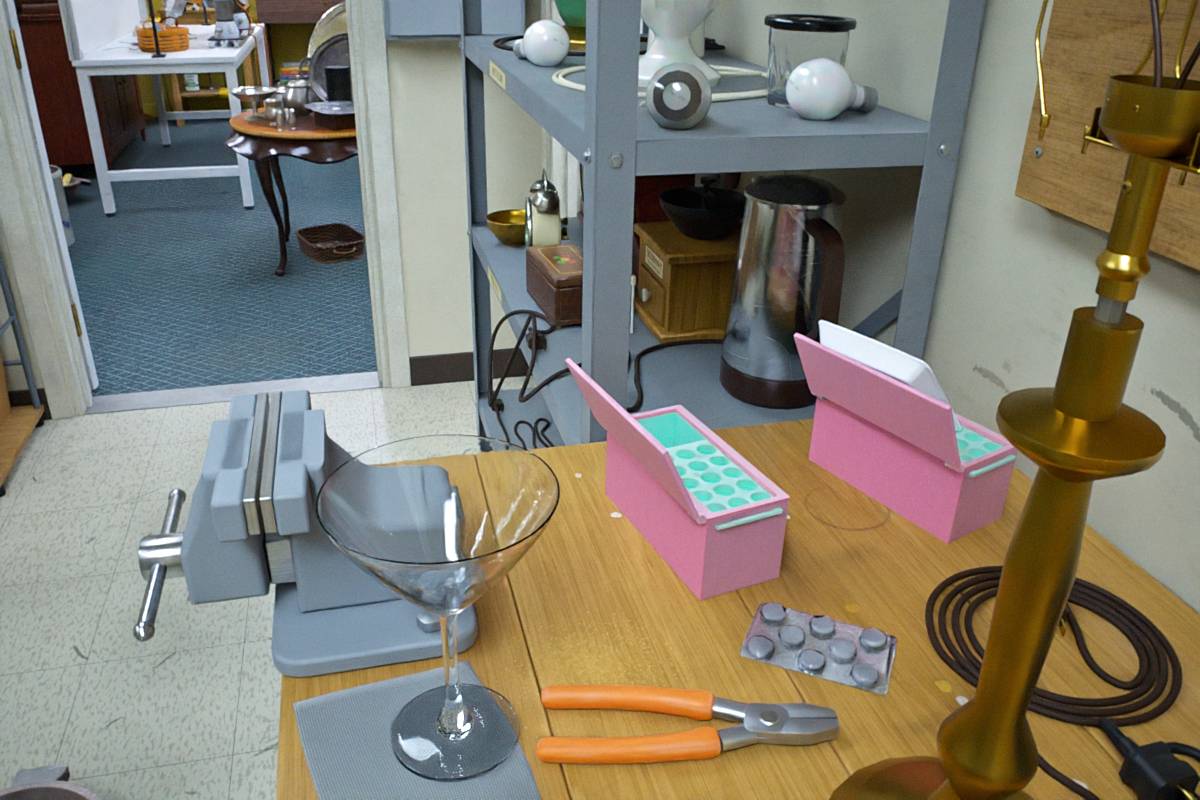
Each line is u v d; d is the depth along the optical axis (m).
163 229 4.494
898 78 0.972
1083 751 0.539
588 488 0.787
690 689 0.561
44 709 1.737
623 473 0.739
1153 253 0.677
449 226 2.823
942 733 0.432
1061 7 0.699
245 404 0.638
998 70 0.820
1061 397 0.346
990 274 0.860
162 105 6.031
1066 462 0.333
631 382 1.112
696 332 1.221
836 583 0.678
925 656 0.610
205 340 3.305
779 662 0.602
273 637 0.594
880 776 0.497
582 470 0.813
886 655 0.610
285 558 0.611
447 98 2.661
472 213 1.693
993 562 0.704
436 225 2.812
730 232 1.261
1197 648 0.620
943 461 0.710
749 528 0.648
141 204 4.890
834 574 0.688
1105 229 0.681
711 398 1.079
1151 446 0.336
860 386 0.728
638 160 0.799
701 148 0.808
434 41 2.586
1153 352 0.686
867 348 0.713
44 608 1.996
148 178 4.637
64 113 5.133
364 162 2.680
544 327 1.259
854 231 1.090
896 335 0.942
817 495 0.784
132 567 2.134
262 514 0.539
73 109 5.136
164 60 4.416
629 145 0.788
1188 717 0.563
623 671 0.594
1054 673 0.597
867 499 0.780
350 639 0.593
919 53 0.931
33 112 2.554
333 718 0.550
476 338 1.800
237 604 2.028
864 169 1.055
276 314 3.537
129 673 1.830
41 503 2.358
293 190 5.187
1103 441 0.334
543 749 0.521
